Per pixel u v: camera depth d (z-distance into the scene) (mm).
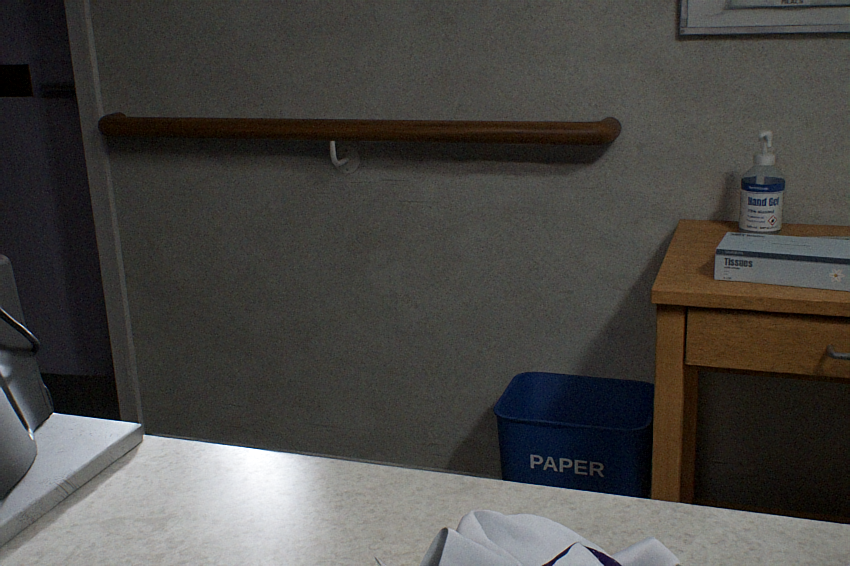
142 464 834
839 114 1836
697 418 2091
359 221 2210
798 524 709
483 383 2227
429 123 2003
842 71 1814
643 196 1994
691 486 2047
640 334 2078
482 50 2013
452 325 2211
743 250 1546
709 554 677
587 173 2017
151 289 2443
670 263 1669
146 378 2527
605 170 2004
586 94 1972
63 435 853
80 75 2309
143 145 2332
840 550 676
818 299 1470
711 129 1916
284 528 729
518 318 2156
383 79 2098
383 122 2035
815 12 1790
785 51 1835
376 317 2266
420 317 2230
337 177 2197
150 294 2448
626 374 2113
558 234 2073
